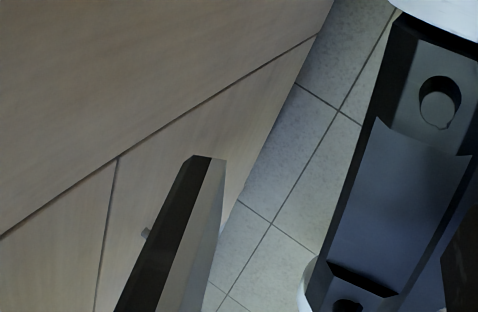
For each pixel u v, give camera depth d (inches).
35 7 5.22
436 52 15.27
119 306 2.10
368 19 23.95
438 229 19.53
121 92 8.66
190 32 9.75
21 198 7.48
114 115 8.95
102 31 6.91
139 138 10.71
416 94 16.44
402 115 17.15
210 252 3.33
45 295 10.76
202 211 2.81
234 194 27.81
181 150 14.03
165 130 11.89
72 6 5.89
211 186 3.08
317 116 28.60
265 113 21.85
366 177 20.23
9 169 6.70
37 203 8.09
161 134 11.81
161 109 10.87
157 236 2.55
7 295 8.80
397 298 22.47
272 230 35.29
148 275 2.26
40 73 6.13
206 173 3.22
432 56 15.42
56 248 9.92
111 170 10.33
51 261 10.04
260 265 37.94
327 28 25.49
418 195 19.21
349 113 27.32
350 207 21.45
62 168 8.26
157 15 8.11
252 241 37.05
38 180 7.70
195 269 2.51
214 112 14.72
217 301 43.80
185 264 2.37
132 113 9.62
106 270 14.20
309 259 34.68
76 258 11.35
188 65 10.73
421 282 22.20
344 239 22.53
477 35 14.57
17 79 5.73
